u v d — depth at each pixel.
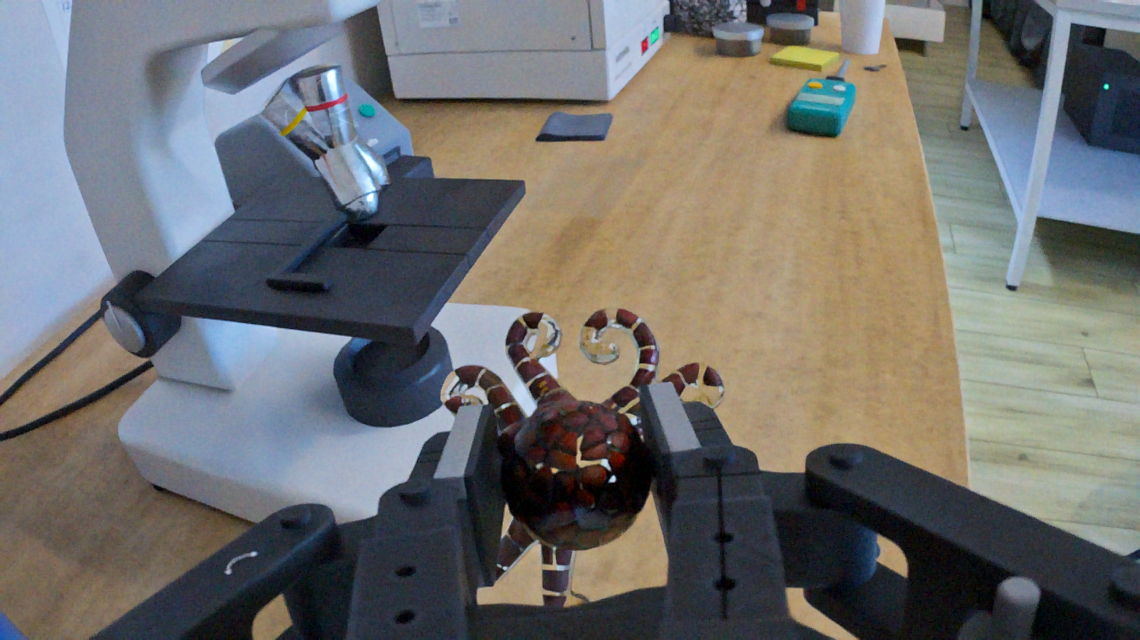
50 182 0.534
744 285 0.496
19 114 0.489
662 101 0.831
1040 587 0.063
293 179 0.384
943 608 0.077
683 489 0.100
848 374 0.408
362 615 0.070
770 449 0.368
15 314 0.515
